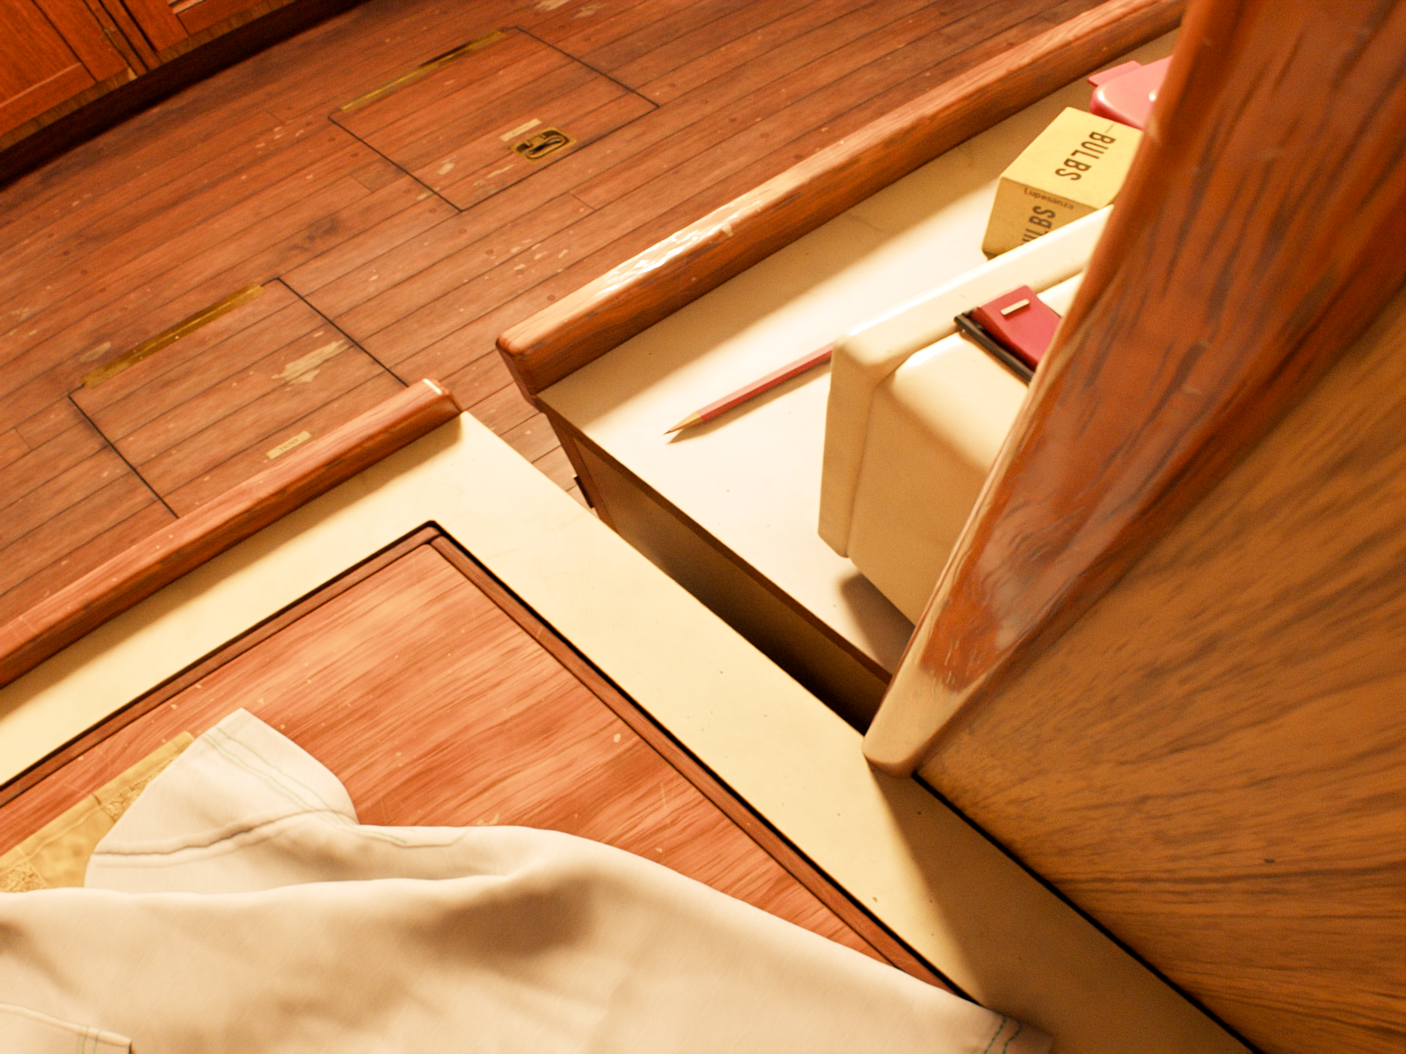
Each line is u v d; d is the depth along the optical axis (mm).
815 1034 324
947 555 291
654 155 1623
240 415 1450
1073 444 105
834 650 420
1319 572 105
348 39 1832
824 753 372
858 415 275
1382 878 148
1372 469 88
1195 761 169
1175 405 89
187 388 1480
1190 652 140
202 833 367
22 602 1338
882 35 1720
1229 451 94
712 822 364
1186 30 60
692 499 424
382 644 405
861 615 395
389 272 1552
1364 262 64
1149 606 139
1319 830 153
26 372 1522
